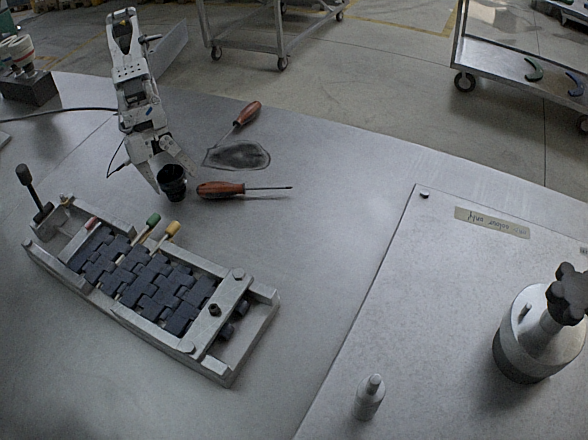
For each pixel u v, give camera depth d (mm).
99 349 459
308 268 525
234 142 707
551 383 372
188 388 426
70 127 805
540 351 334
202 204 613
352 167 645
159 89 865
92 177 680
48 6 4958
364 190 610
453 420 366
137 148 546
